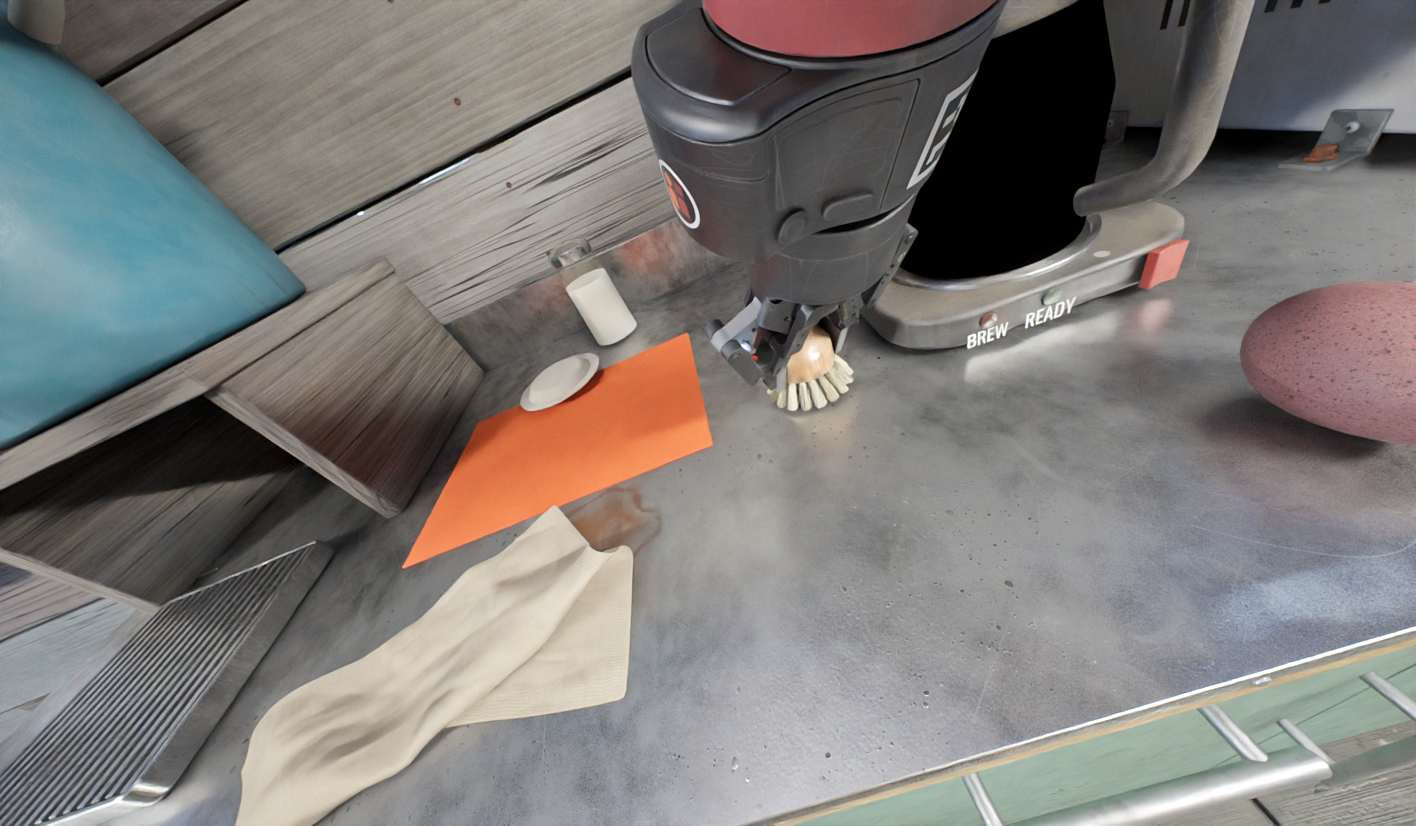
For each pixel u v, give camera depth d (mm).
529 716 218
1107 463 206
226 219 401
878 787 152
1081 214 262
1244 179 327
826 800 154
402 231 538
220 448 551
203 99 439
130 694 328
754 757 171
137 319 327
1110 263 266
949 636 177
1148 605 161
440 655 263
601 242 583
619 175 538
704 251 598
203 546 500
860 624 193
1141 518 183
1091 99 230
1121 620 160
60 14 312
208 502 519
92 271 309
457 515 383
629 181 544
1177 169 214
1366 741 631
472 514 375
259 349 351
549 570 281
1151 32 389
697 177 116
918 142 119
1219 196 323
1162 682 144
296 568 377
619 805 176
